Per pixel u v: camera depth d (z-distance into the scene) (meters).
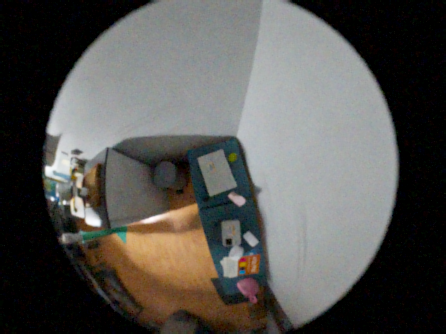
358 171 0.070
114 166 0.448
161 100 0.364
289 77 0.167
